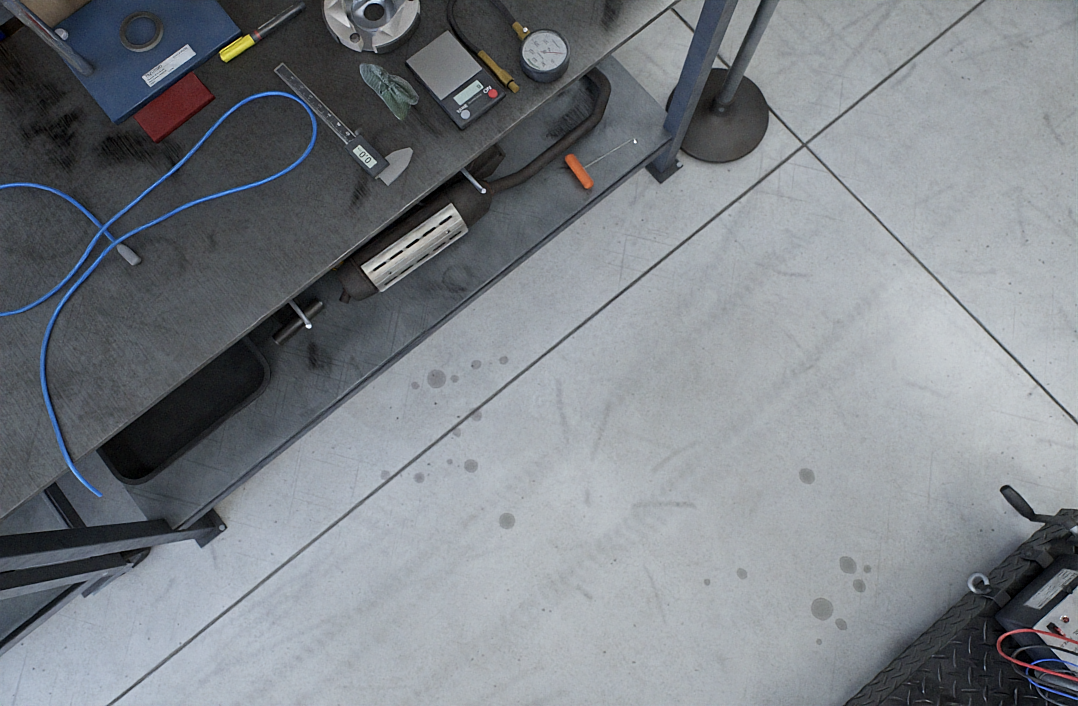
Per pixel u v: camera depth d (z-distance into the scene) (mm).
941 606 1653
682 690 1637
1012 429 1715
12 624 1503
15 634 1501
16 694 1672
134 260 934
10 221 960
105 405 915
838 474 1708
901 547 1677
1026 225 1797
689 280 1796
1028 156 1827
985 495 1692
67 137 978
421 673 1657
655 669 1646
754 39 1508
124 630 1690
